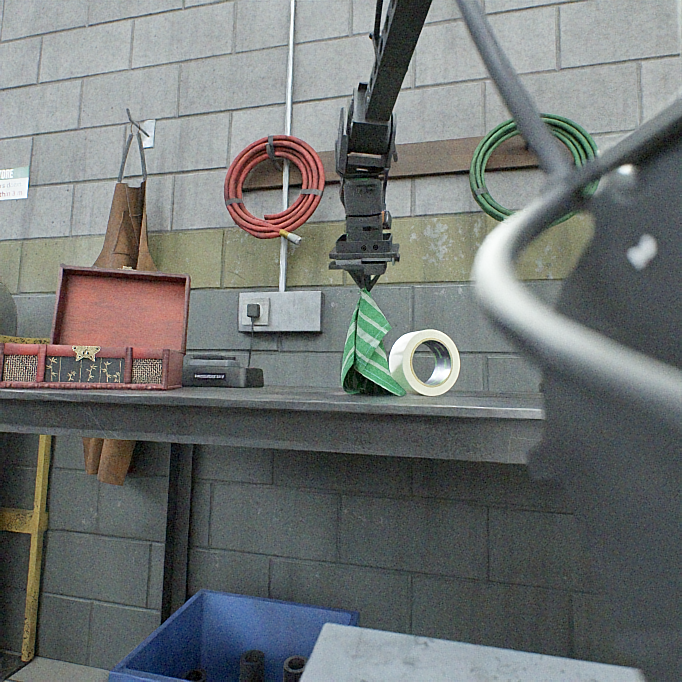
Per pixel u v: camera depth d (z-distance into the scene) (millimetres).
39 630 1351
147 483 1314
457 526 1111
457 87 1218
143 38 1471
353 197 605
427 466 1142
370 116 537
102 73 1498
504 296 62
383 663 220
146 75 1454
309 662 219
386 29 434
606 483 84
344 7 1316
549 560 1059
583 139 1053
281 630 956
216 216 1348
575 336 52
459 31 1230
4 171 1549
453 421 490
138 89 1456
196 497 1276
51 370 633
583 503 90
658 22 1116
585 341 51
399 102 1251
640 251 77
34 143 1533
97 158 1467
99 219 1444
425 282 1189
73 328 822
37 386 621
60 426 604
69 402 604
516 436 474
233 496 1252
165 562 1213
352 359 643
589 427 89
